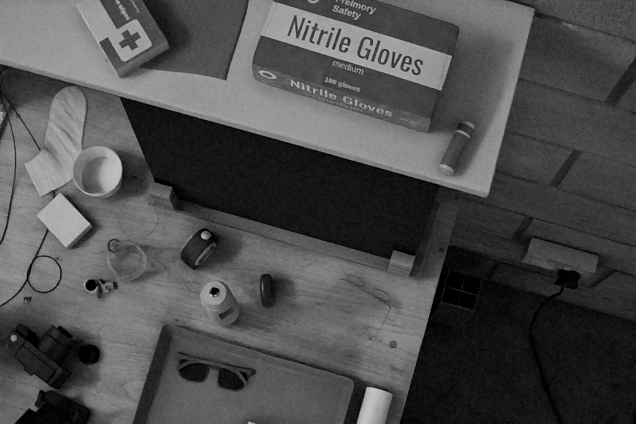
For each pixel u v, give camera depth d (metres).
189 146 1.851
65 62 1.397
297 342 2.140
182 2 1.414
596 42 1.460
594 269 2.415
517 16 1.409
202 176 1.992
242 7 1.412
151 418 2.104
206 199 2.128
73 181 2.211
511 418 2.875
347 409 2.081
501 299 2.945
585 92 1.624
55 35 1.405
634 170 1.870
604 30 1.420
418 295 2.159
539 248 2.426
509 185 2.144
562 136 1.820
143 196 2.204
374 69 1.332
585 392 2.889
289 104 1.383
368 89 1.327
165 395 2.113
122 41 1.374
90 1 1.387
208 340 2.120
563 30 1.457
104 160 2.213
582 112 1.699
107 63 1.396
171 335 2.137
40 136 2.232
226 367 2.113
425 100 1.324
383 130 1.376
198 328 2.146
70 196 2.204
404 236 1.986
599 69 1.536
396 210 1.858
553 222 2.303
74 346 2.138
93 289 2.146
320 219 2.036
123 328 2.146
